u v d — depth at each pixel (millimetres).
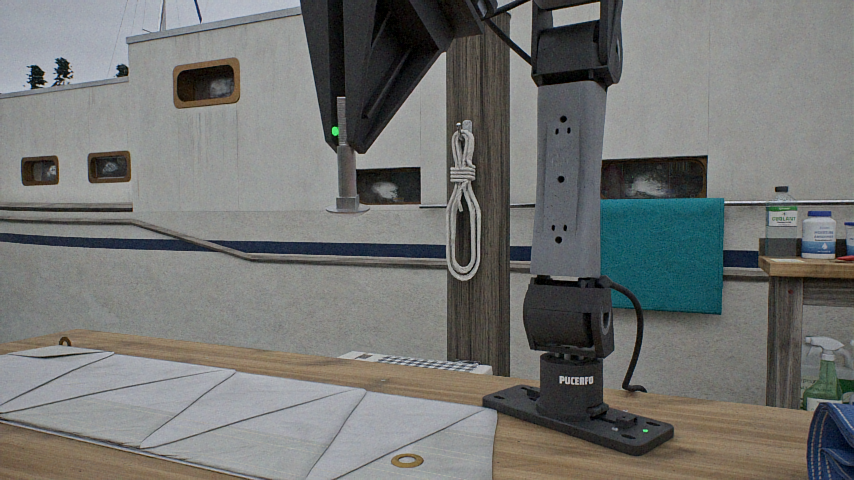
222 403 654
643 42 2499
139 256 3775
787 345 1768
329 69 312
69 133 5125
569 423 576
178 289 3651
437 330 2947
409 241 2987
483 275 2172
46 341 1006
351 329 3152
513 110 2741
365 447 539
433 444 549
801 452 529
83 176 5078
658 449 538
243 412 625
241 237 3429
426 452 531
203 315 3577
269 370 813
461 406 653
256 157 3362
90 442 560
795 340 1759
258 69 3327
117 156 4951
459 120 2170
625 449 529
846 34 2210
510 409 627
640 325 644
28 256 4309
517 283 2768
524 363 2772
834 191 2248
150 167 3704
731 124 2379
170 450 534
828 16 2230
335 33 314
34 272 4286
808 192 2282
